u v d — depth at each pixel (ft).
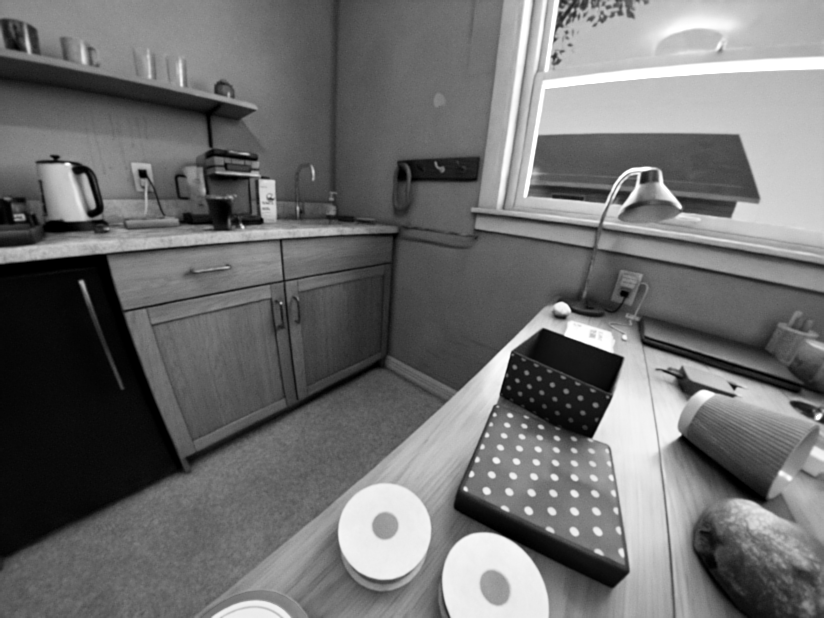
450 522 0.743
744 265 2.037
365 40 4.120
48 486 2.006
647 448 1.022
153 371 2.463
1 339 1.616
